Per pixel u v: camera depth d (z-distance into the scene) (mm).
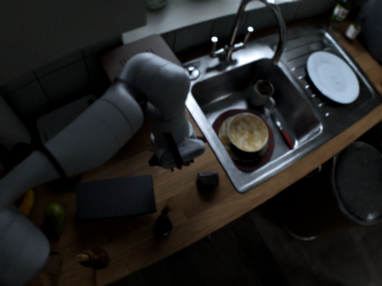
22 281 255
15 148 687
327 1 1114
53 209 684
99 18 309
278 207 1729
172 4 896
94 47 749
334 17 1114
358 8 1315
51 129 814
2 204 252
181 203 786
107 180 722
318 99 989
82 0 272
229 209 792
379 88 1063
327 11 1203
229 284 1524
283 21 648
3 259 239
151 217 762
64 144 308
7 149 753
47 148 303
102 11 302
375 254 1651
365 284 1557
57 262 640
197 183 805
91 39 333
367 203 1111
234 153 1026
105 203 698
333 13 1113
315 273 1581
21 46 276
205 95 1059
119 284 1465
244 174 836
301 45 1093
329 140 918
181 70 391
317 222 1341
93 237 722
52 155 295
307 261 1611
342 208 1093
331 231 1341
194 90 984
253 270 1568
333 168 1161
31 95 766
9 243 247
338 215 1155
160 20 857
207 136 871
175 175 816
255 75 1121
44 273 661
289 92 1036
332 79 1030
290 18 1118
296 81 1002
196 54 1003
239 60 1010
